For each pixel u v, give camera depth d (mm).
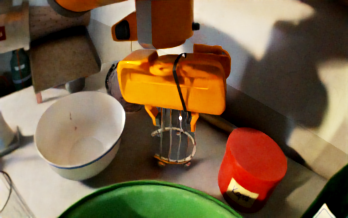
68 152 224
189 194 191
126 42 701
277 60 415
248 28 431
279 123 455
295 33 374
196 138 414
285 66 409
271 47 414
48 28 185
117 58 772
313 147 419
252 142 309
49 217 125
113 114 309
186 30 194
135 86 246
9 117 174
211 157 375
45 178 162
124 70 229
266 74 440
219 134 458
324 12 321
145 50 252
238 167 252
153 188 181
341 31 310
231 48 470
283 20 380
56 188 165
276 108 449
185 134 413
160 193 182
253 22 419
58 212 141
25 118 209
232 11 438
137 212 170
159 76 235
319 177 410
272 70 429
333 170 398
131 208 165
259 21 411
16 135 158
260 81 453
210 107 246
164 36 179
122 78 237
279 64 415
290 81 412
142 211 173
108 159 215
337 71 340
